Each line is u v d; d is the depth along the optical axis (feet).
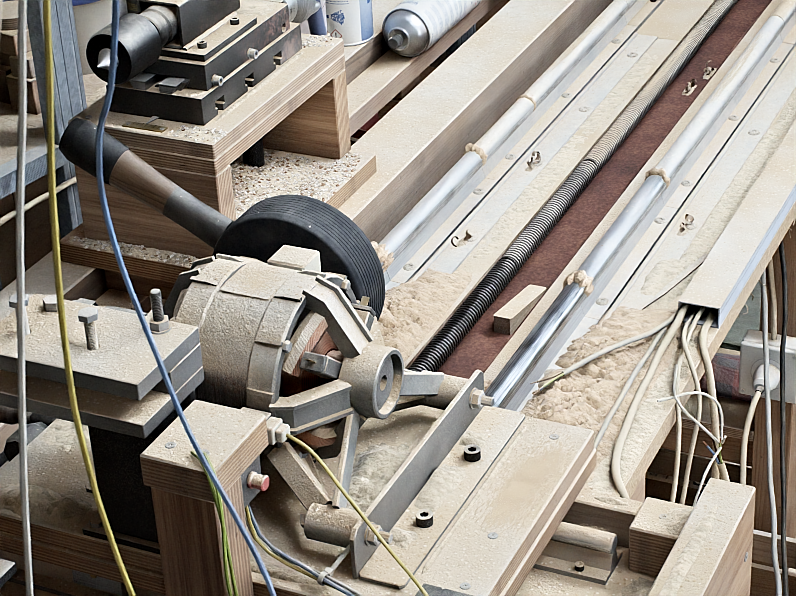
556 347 6.226
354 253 5.745
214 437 4.157
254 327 4.417
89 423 4.234
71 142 5.980
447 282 6.719
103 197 2.697
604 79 8.262
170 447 4.127
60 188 8.238
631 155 7.593
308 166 6.920
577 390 5.993
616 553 4.718
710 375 6.154
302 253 4.657
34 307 4.433
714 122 7.609
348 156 6.978
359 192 6.896
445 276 6.750
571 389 5.997
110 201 6.370
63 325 2.455
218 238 5.923
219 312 4.461
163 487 4.128
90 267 6.489
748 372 8.572
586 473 4.794
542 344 6.075
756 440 8.898
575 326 6.365
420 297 6.596
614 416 5.887
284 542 4.457
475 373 4.829
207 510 4.112
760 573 9.039
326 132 6.922
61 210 8.418
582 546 4.703
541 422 4.852
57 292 2.422
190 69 6.172
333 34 8.142
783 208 6.984
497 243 6.976
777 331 8.564
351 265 5.713
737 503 4.547
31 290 6.365
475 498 4.567
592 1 8.761
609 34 8.593
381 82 8.082
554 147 7.673
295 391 4.513
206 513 4.118
